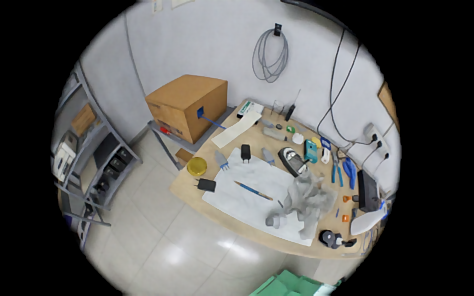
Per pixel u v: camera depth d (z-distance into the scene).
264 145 0.439
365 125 0.260
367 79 0.123
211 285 0.541
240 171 0.373
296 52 0.289
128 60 0.672
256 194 0.332
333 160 0.401
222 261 0.716
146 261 0.588
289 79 0.409
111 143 0.817
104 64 0.423
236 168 0.379
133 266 0.488
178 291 0.435
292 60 0.329
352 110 0.285
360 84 0.173
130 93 0.976
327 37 0.141
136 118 1.253
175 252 0.725
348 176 0.358
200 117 0.494
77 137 0.458
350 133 0.361
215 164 0.386
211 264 0.691
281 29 0.233
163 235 0.808
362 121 0.266
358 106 0.245
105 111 0.752
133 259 0.550
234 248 0.796
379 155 0.233
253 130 0.481
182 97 0.428
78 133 0.429
